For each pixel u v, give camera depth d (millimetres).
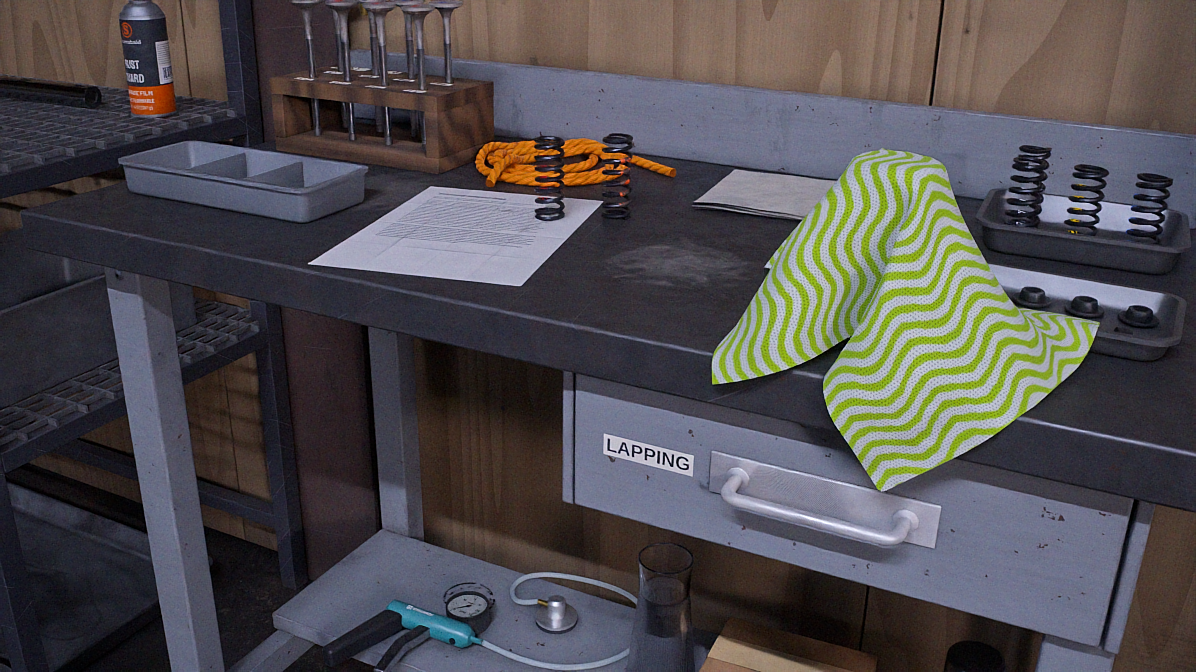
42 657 1575
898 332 789
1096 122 1253
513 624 1612
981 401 783
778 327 830
